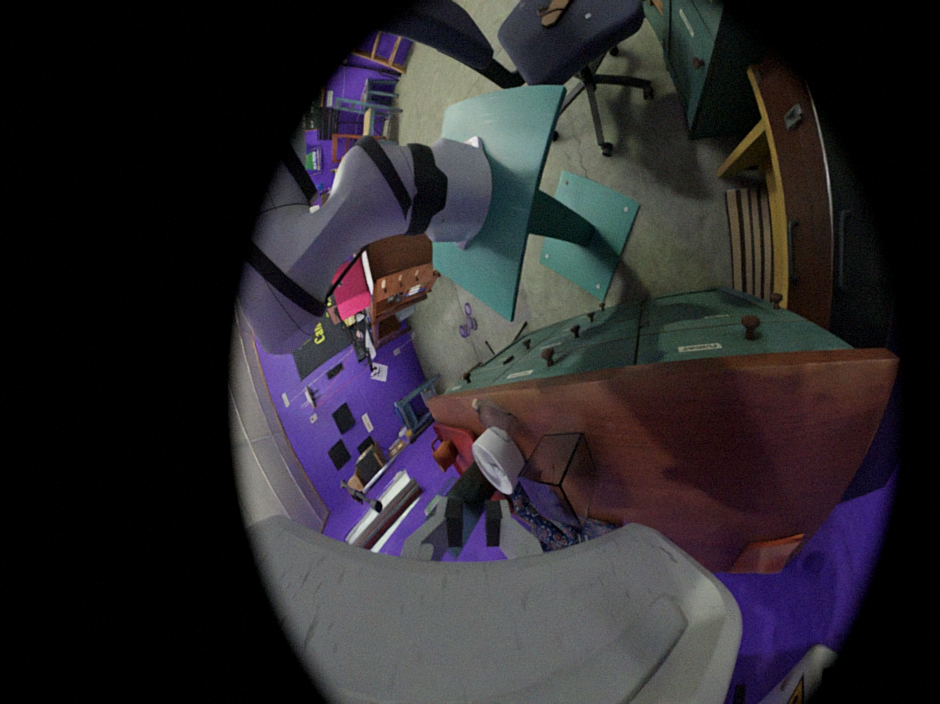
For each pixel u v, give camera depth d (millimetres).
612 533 81
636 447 211
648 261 708
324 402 1072
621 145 504
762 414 116
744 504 161
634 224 660
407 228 154
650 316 435
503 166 193
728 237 476
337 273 508
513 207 221
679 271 658
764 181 266
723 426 145
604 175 605
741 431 135
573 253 836
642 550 70
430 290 1538
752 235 390
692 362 156
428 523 59
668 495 219
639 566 61
